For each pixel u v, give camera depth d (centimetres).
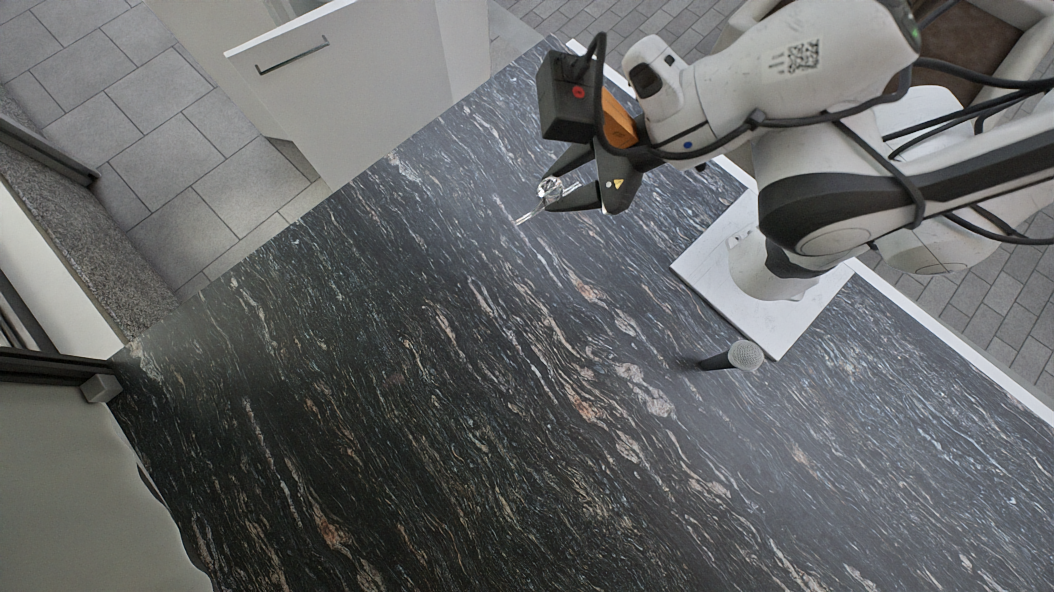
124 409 76.1
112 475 68.2
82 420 70.6
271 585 67.5
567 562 68.5
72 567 53.0
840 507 71.0
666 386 77.3
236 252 173.1
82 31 211.4
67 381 71.4
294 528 70.1
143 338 80.2
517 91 98.8
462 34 142.6
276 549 69.1
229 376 78.0
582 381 77.6
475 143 94.2
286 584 67.5
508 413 75.8
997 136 27.7
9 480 54.8
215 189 182.5
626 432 74.8
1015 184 29.1
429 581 67.6
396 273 84.4
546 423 75.3
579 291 83.1
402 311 81.9
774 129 34.5
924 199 30.0
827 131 33.4
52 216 138.3
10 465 55.8
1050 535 69.6
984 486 72.0
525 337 80.2
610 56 205.9
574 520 70.4
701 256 84.1
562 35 210.2
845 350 79.4
